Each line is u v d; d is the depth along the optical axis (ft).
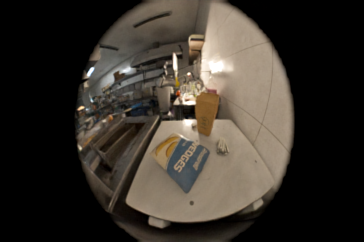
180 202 0.478
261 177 0.451
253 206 0.301
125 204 0.411
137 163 0.845
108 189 0.293
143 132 1.229
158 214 0.372
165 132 1.387
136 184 0.569
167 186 0.606
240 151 0.866
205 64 3.892
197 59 6.559
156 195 0.517
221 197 0.466
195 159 0.711
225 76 1.856
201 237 0.351
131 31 3.600
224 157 0.845
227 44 1.315
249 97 1.018
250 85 0.939
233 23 0.741
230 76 1.587
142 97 5.411
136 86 6.069
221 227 0.547
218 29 1.450
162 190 0.567
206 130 1.206
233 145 0.988
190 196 0.523
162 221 0.359
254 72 0.765
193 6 2.322
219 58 1.999
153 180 0.646
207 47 2.982
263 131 0.713
